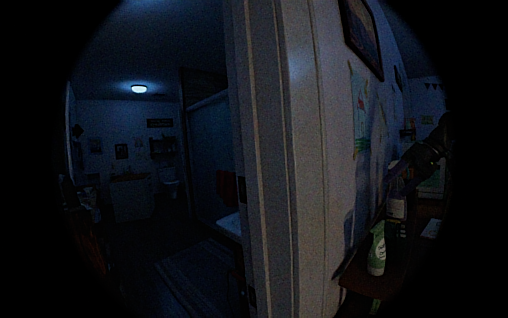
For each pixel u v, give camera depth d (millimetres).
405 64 2991
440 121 385
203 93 3006
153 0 1290
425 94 3664
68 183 873
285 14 265
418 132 3898
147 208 3189
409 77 3771
